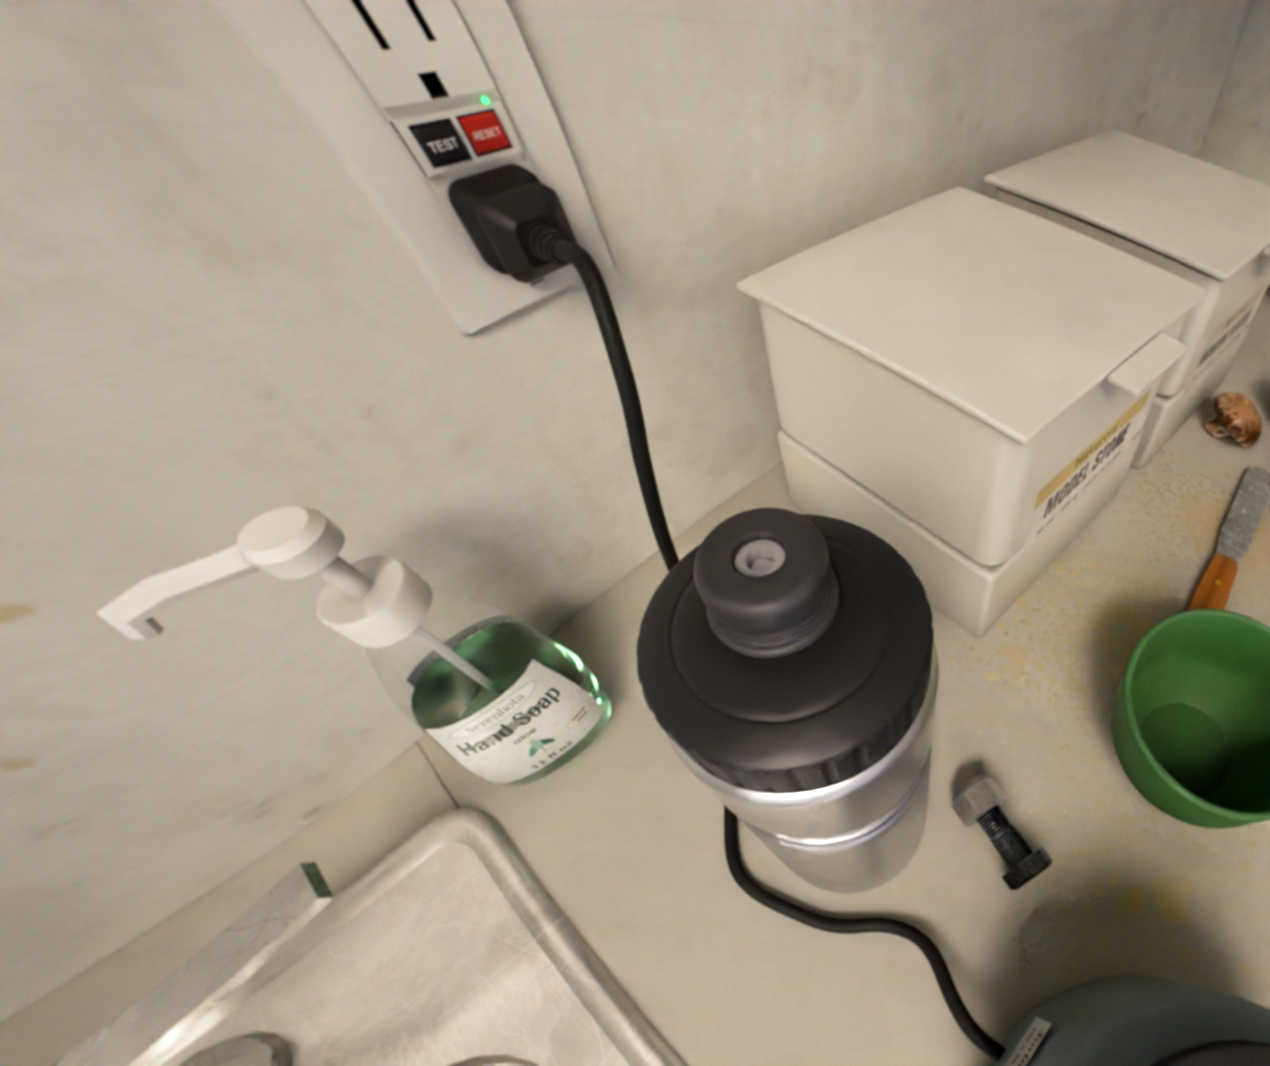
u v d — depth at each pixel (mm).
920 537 308
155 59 132
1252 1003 184
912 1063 235
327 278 168
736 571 105
